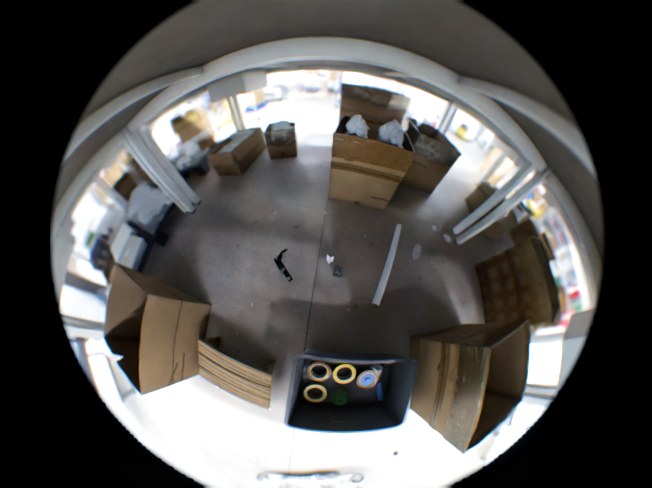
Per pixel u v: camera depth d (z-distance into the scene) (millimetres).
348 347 584
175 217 883
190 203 850
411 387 337
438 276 770
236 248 794
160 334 259
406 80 677
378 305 671
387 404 385
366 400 433
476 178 1571
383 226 922
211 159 925
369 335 614
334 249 828
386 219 951
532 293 276
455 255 848
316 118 1937
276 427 319
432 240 896
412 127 821
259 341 568
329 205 978
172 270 672
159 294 310
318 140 1465
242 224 876
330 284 734
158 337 245
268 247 811
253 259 770
